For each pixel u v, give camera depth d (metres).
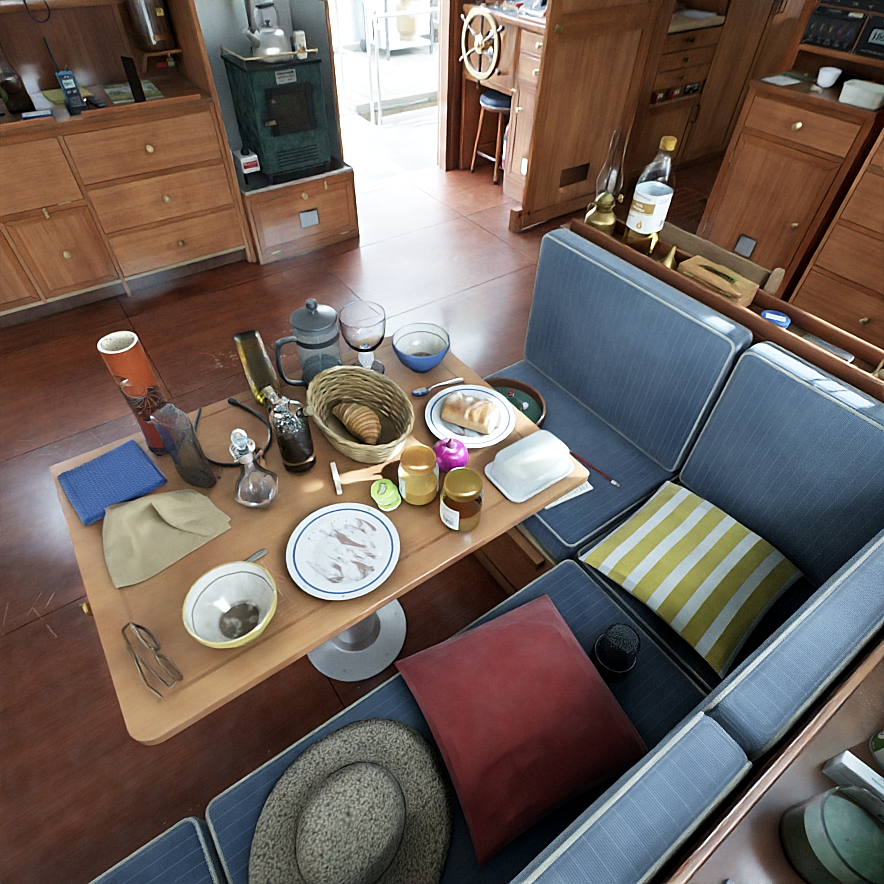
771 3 3.539
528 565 1.526
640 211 1.333
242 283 2.918
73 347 2.517
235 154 2.756
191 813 1.308
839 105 2.251
